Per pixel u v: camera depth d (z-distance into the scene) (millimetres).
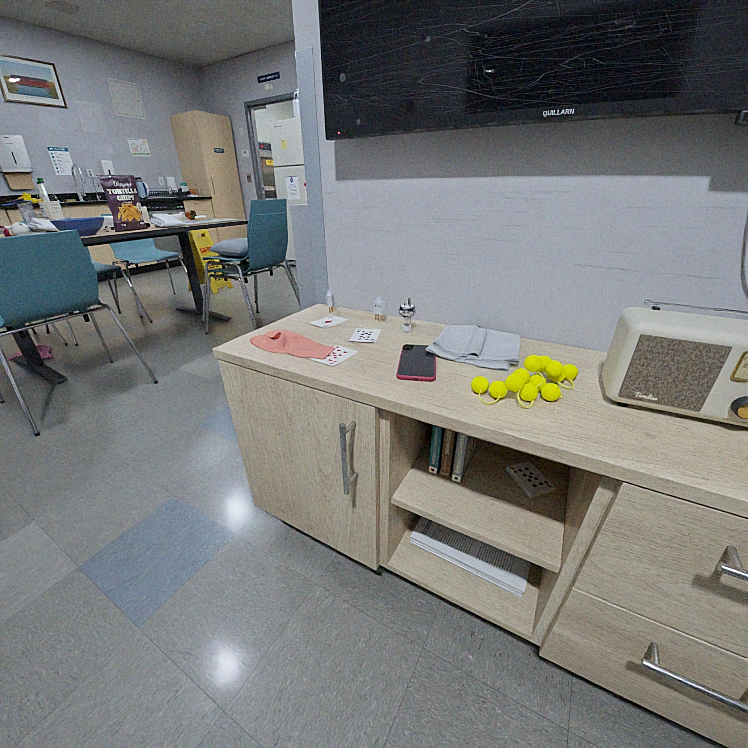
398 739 626
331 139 769
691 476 410
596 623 560
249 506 1123
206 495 1165
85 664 728
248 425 839
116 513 1096
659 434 484
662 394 502
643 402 521
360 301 1002
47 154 3824
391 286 932
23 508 1109
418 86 639
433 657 745
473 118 619
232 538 1017
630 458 441
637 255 642
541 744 613
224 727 641
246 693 690
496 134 673
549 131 630
